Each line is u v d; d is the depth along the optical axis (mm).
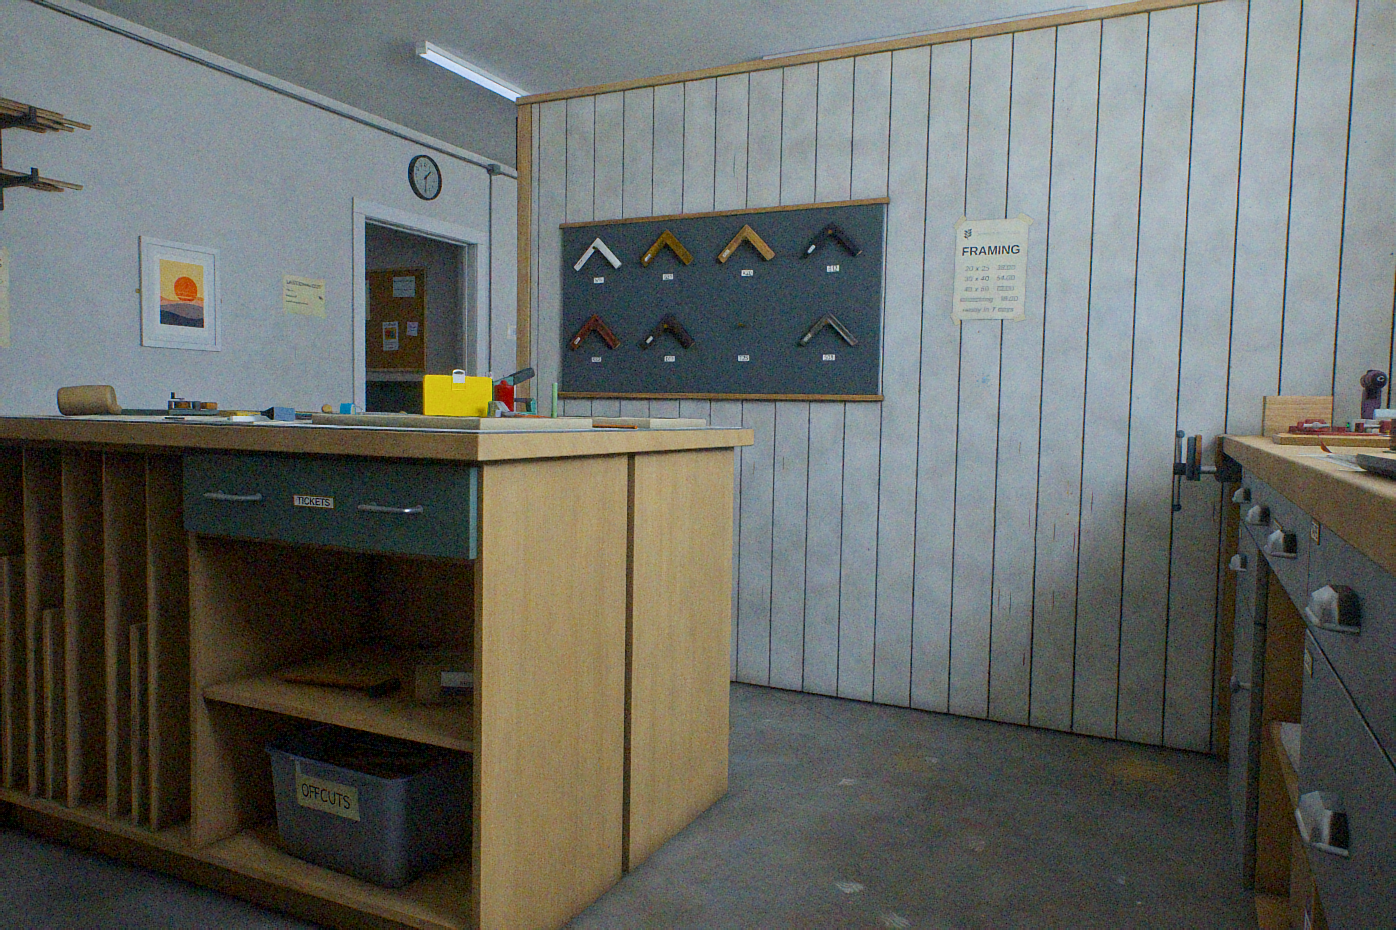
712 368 3357
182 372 4901
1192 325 2728
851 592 3193
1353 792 769
